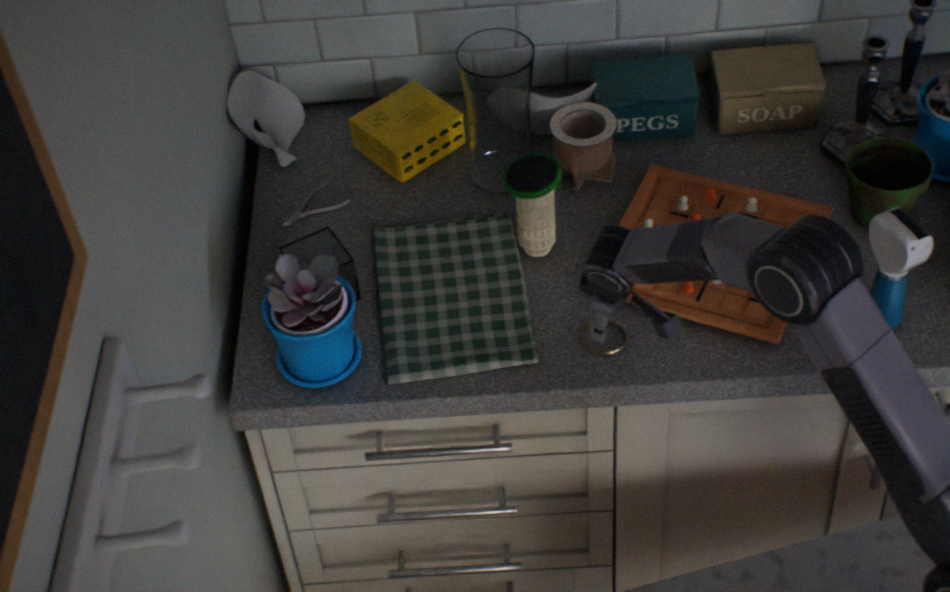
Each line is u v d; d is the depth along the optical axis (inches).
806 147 81.76
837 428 76.44
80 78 53.39
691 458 78.14
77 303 48.74
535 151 83.28
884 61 86.50
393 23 83.41
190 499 66.16
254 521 81.26
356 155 84.17
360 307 75.57
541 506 80.61
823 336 51.98
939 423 52.65
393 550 84.00
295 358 70.50
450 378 71.70
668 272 57.83
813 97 81.23
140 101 61.84
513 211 79.88
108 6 58.00
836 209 78.11
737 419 75.71
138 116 61.31
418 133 81.73
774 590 70.39
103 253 54.64
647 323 73.33
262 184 82.96
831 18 84.10
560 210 79.65
